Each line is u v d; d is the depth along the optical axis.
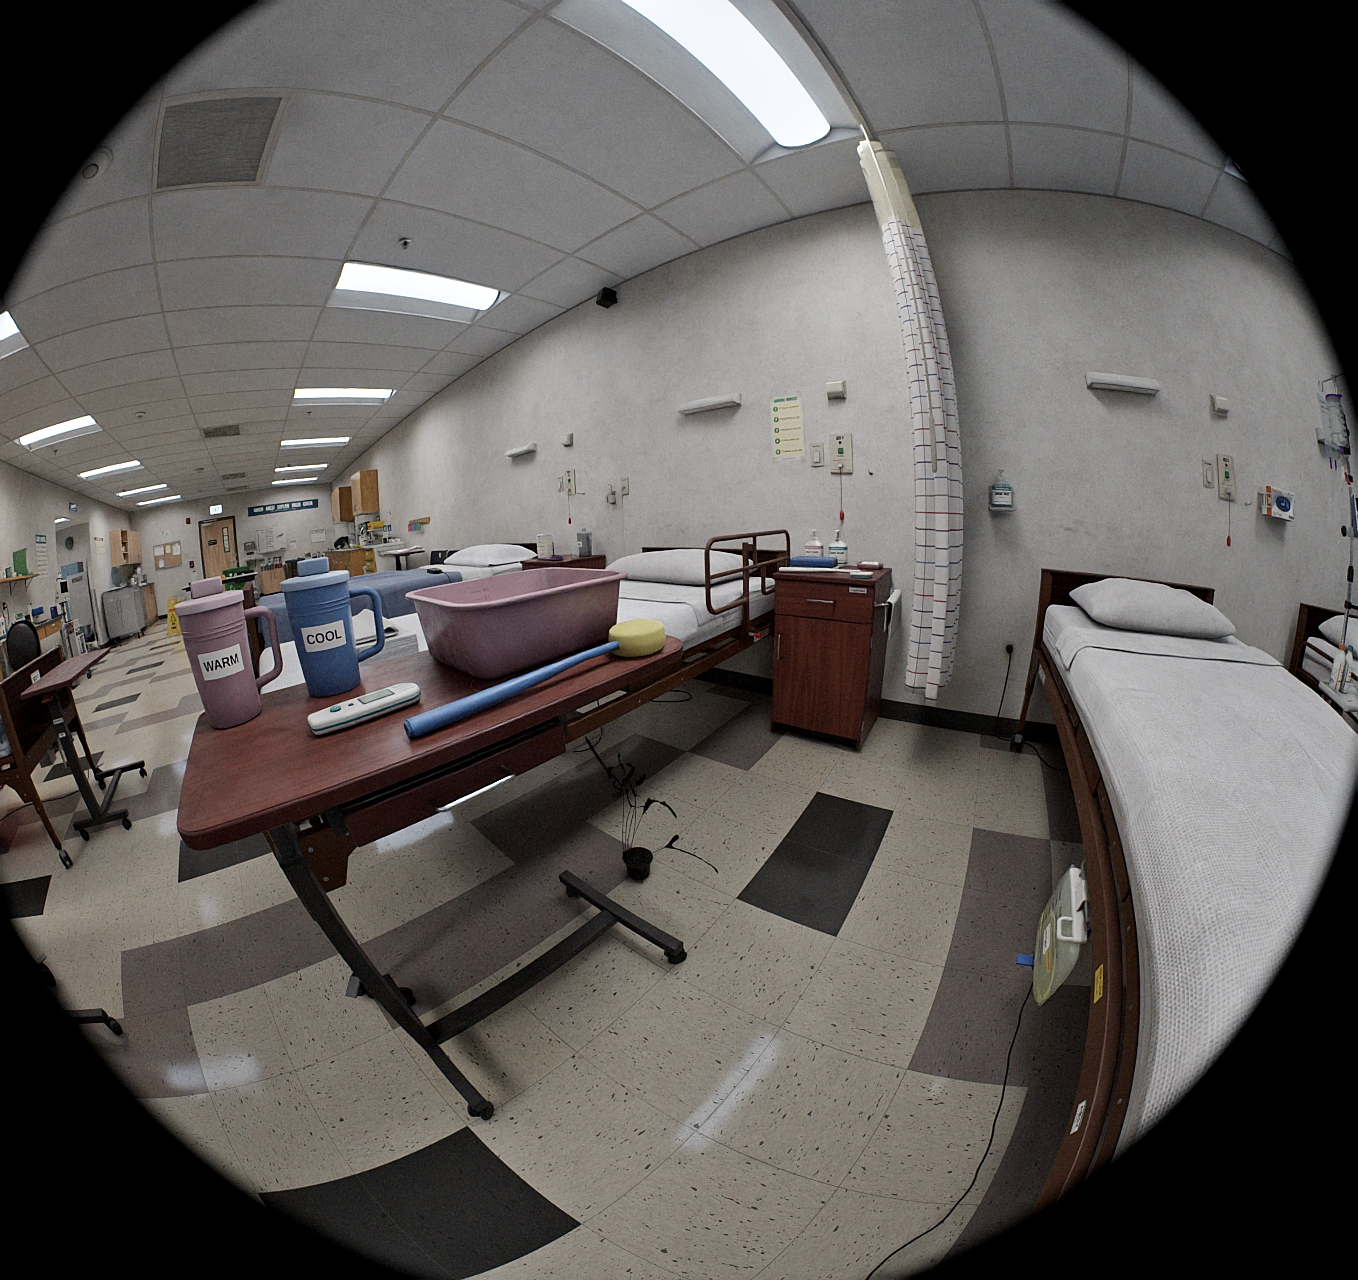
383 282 1.938
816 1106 0.397
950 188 1.136
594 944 0.889
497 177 1.270
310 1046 0.390
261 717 0.419
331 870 0.611
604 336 2.700
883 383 1.713
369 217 1.267
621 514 2.891
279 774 0.306
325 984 0.587
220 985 0.404
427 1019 0.590
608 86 0.809
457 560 3.238
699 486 2.471
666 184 1.471
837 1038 0.553
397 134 0.804
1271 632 0.516
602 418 2.846
